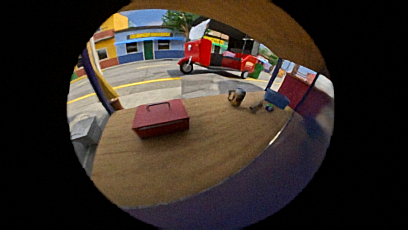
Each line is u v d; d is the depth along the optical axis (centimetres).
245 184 8.8
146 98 101.5
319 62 17.5
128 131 28.4
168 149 26.2
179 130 33.0
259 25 21.9
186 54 208.2
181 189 16.0
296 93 84.0
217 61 217.2
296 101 86.3
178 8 18.2
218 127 37.6
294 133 12.8
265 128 39.1
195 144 29.4
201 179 19.2
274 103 68.0
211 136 33.2
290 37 18.0
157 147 26.0
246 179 10.7
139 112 28.5
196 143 29.8
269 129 38.6
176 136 31.3
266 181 5.8
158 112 30.0
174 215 5.2
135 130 23.0
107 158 16.3
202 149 28.0
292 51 31.1
